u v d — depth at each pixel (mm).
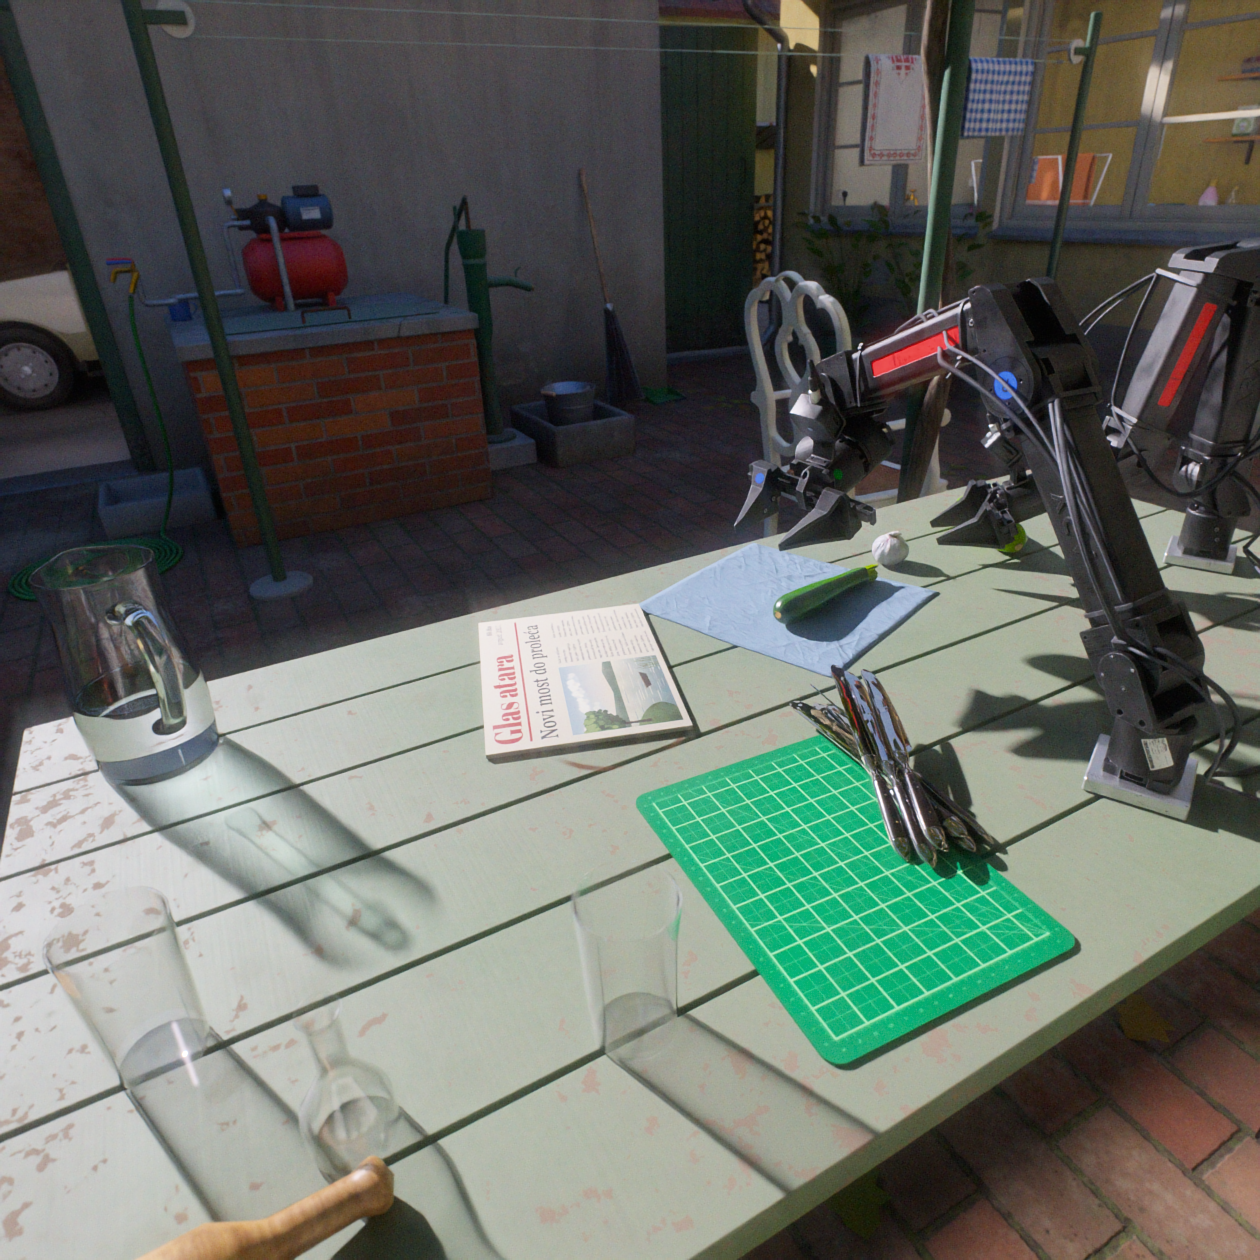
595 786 793
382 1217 466
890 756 764
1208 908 635
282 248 3737
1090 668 944
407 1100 526
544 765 824
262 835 750
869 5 5296
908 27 5090
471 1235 456
